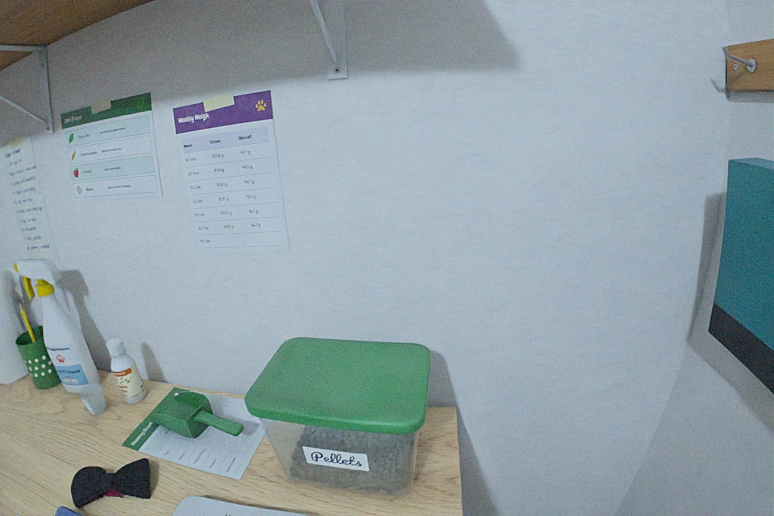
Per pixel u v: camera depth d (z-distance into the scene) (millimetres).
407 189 450
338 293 503
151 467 398
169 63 426
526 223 447
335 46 401
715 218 413
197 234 497
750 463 295
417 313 501
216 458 426
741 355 306
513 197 439
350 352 436
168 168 472
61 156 485
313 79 419
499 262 467
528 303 480
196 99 439
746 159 298
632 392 511
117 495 342
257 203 473
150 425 473
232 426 444
